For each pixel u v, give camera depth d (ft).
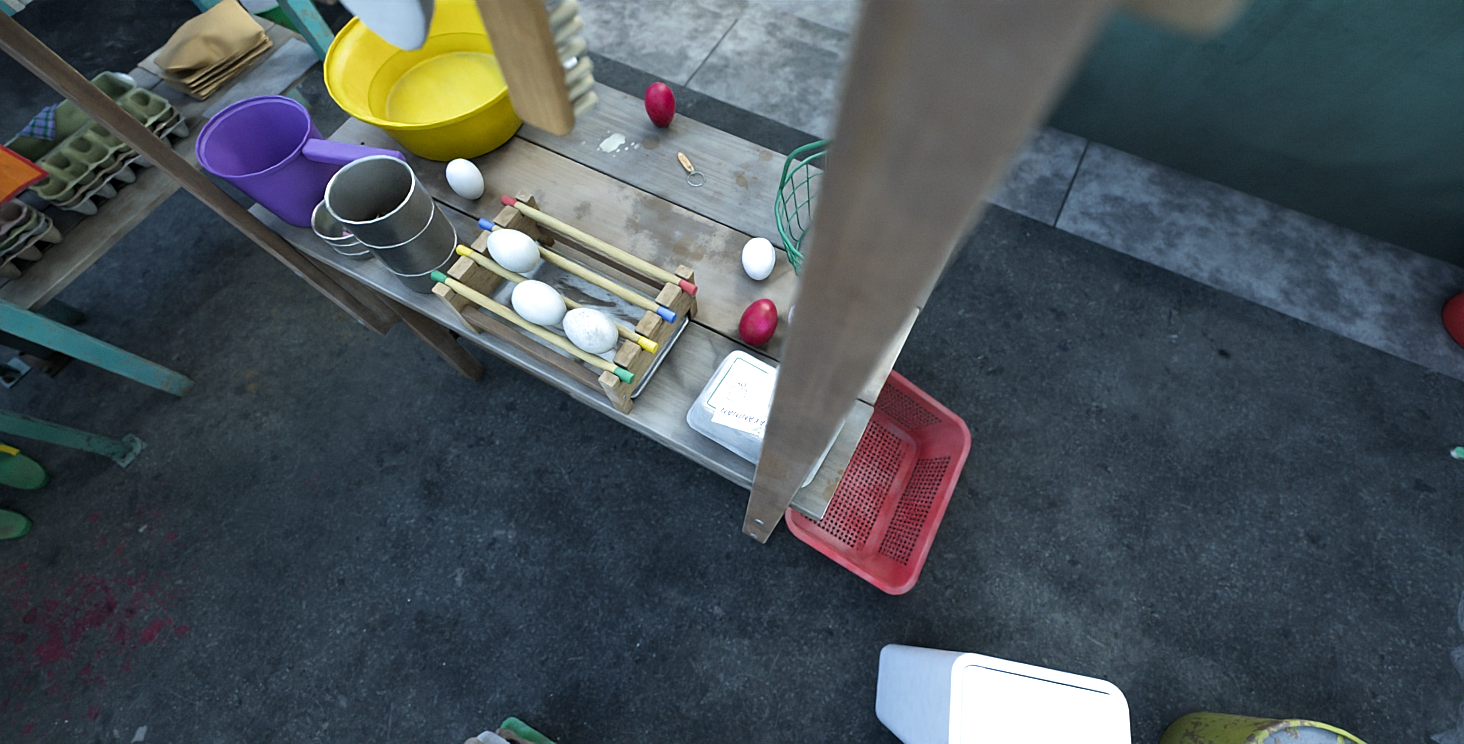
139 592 3.536
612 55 5.306
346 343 4.186
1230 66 3.903
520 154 2.473
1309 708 3.179
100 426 3.969
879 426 3.718
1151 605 3.399
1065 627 3.362
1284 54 3.710
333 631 3.428
